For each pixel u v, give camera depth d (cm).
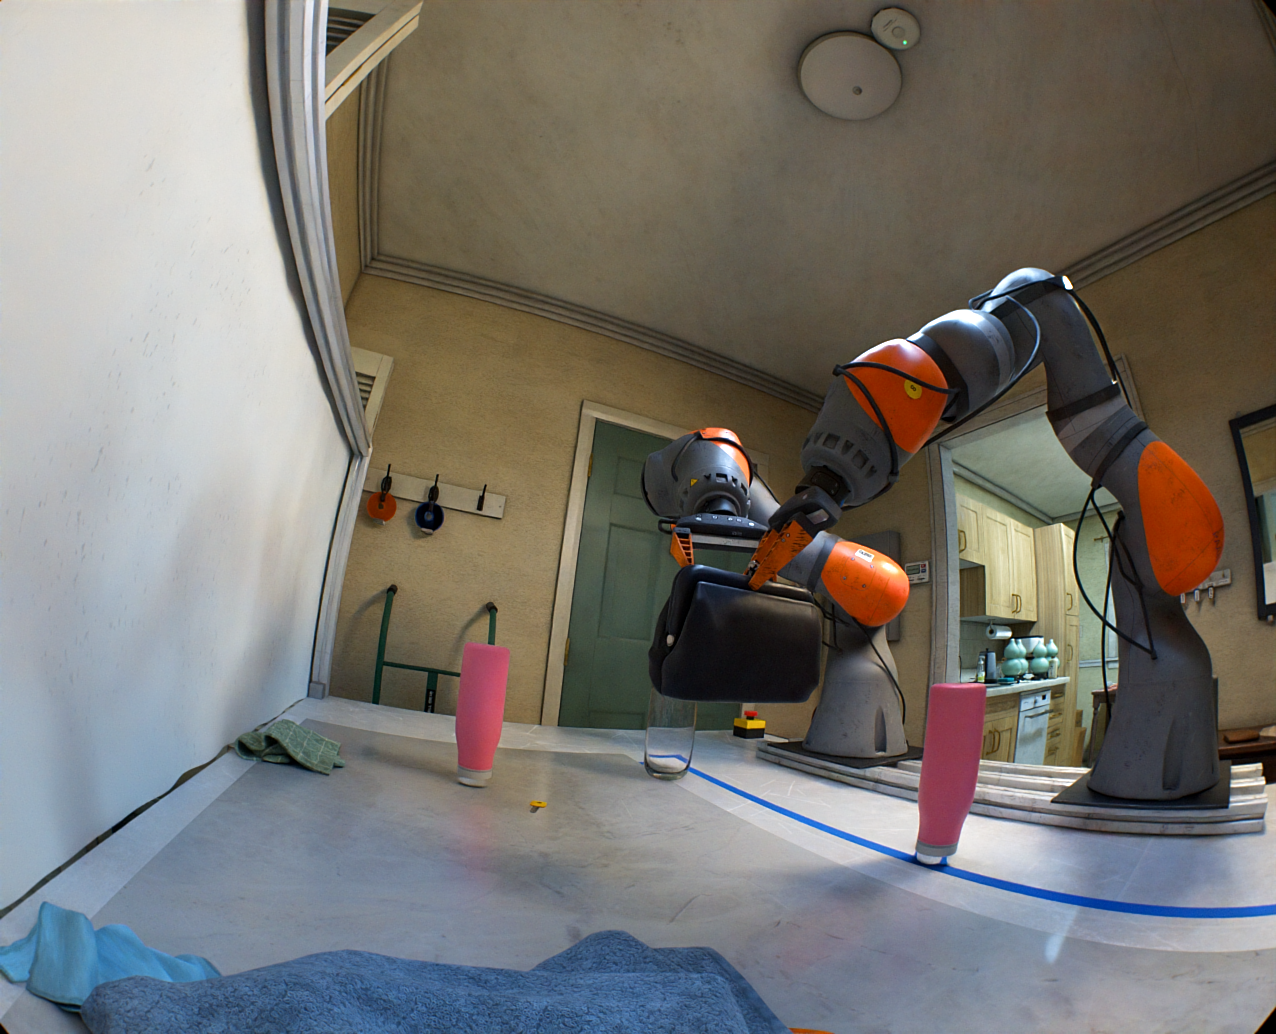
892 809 63.9
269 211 36.8
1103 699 274.8
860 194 136.2
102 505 22.5
